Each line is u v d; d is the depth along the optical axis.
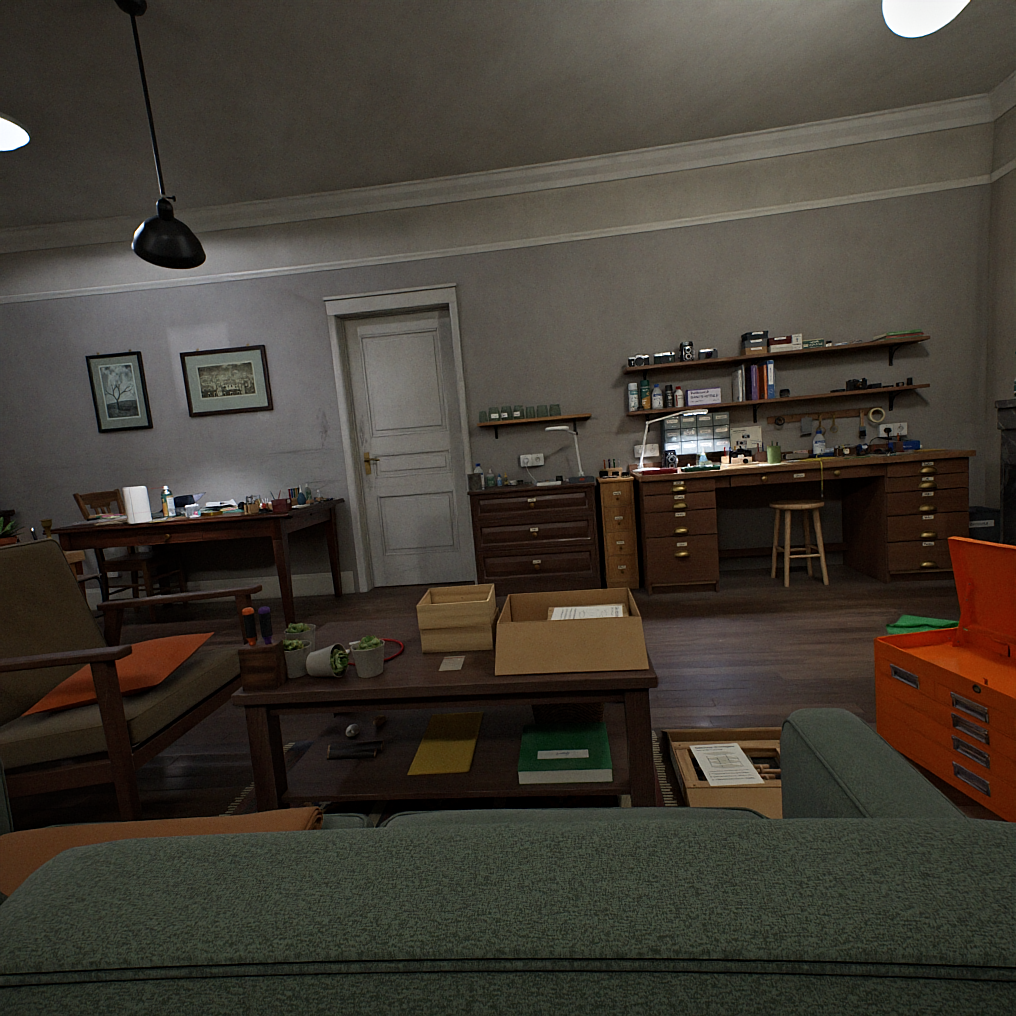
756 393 3.864
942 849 0.309
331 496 4.417
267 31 2.554
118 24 2.472
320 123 3.243
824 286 3.911
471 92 3.073
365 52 2.720
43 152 3.364
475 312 4.151
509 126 3.420
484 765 1.634
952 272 3.831
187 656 1.839
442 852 0.333
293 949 0.295
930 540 3.472
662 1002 0.275
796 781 0.825
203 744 2.217
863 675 2.326
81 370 4.489
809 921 0.280
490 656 1.616
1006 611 1.753
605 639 1.497
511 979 0.287
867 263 3.871
